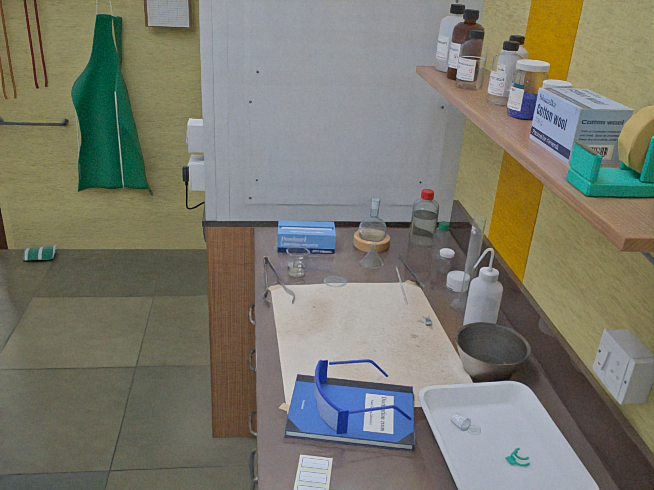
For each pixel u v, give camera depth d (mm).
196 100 3443
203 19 1768
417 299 1664
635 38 1114
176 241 3797
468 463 1149
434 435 1213
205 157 1942
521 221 1573
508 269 1626
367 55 1856
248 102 1880
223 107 1881
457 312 1618
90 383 2678
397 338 1498
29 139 3440
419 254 1901
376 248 1889
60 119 3411
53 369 2747
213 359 2272
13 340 2918
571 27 1330
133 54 3305
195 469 2287
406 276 1774
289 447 1165
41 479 2209
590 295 1260
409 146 1994
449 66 1629
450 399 1277
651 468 1037
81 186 3464
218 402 2359
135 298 3298
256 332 1490
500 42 1709
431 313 1605
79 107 3235
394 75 1891
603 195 924
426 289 1715
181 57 3337
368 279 1747
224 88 1857
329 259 1841
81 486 2191
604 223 848
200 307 3254
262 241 1923
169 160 3574
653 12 1064
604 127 1040
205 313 3207
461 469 1135
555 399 1329
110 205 3654
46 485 2187
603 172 959
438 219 2121
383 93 1911
